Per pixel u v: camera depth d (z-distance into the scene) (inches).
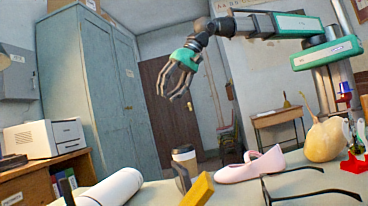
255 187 18.30
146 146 90.76
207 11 164.17
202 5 151.84
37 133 40.12
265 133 115.83
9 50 47.53
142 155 83.78
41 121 40.13
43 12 69.02
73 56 59.37
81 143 50.76
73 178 46.86
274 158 19.68
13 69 47.92
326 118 44.96
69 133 47.47
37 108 58.46
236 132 129.71
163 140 159.25
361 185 12.54
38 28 62.48
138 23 157.75
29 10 61.56
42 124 40.04
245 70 120.00
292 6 118.59
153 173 89.46
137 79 101.47
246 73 119.80
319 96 46.68
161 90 27.91
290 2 118.92
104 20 77.89
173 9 148.55
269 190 16.72
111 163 59.48
